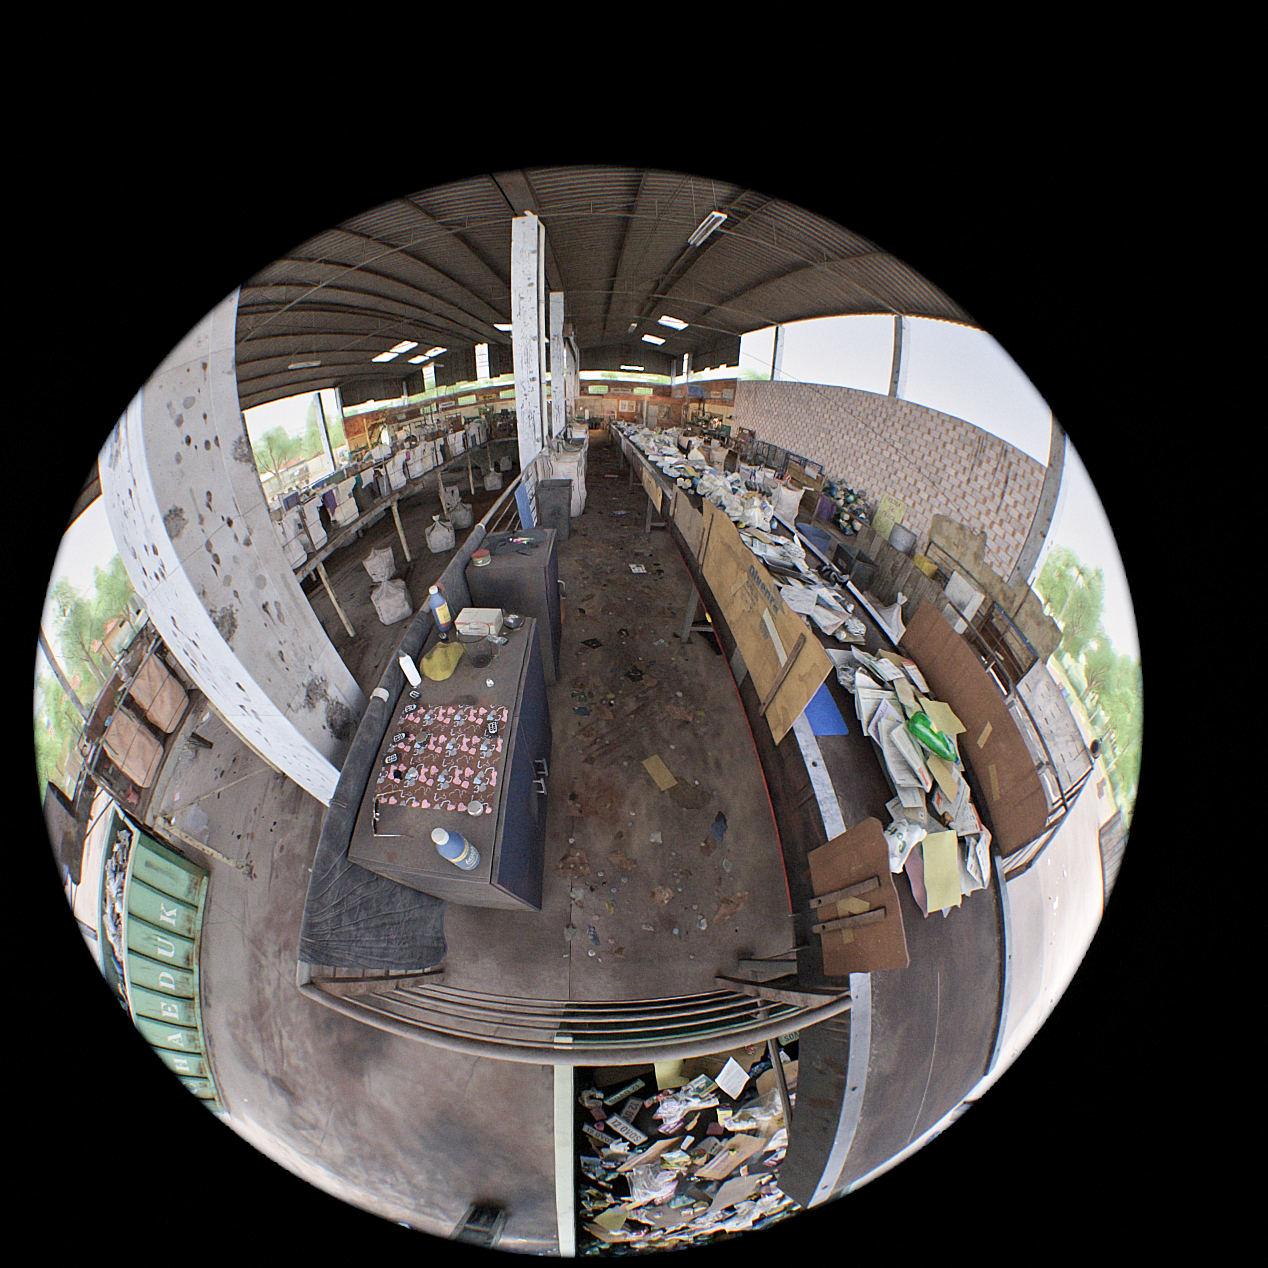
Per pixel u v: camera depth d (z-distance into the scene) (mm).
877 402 3442
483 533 1989
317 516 4489
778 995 717
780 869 1578
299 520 4133
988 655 2826
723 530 1613
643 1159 679
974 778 907
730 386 10262
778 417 7769
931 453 2778
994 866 621
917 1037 325
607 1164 681
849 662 1290
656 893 1545
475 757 963
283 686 779
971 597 2797
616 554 3746
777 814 1192
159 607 370
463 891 945
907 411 2755
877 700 1128
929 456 2872
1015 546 1693
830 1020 546
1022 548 1548
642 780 1959
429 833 813
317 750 949
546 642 2111
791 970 856
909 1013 414
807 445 6877
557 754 2069
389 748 974
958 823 741
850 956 585
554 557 1985
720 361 10597
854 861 692
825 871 813
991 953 380
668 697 2358
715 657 2629
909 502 3992
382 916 882
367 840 783
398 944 918
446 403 19597
